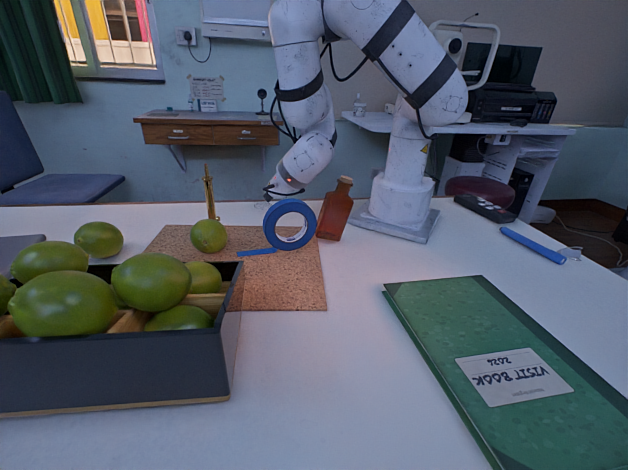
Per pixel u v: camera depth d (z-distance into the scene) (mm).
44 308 230
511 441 260
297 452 259
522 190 1910
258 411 289
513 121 1709
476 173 1969
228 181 2185
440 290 441
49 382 251
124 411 284
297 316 404
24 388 252
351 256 544
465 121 1623
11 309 235
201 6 1625
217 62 1829
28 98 1640
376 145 2235
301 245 546
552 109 1805
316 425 280
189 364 258
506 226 685
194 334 241
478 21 2012
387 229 620
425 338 358
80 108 1828
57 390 257
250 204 736
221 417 283
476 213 745
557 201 2741
